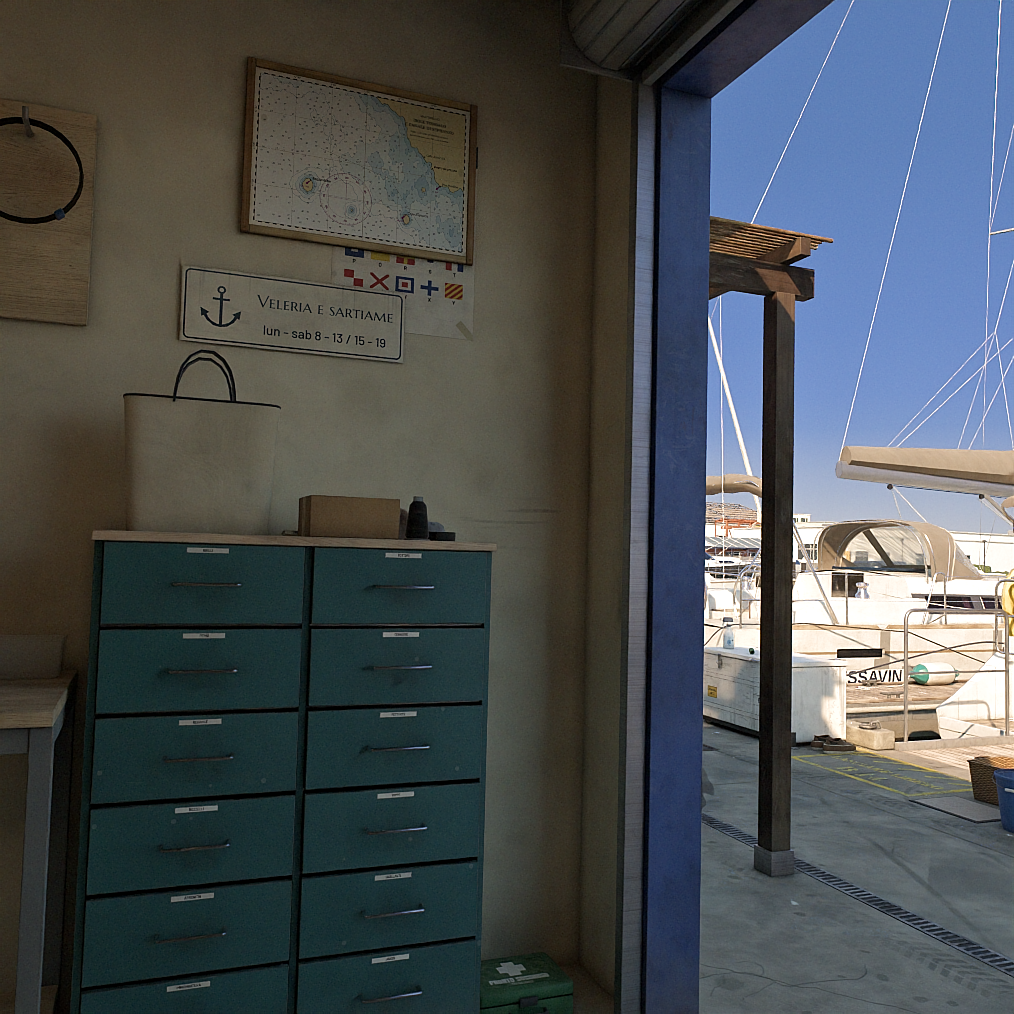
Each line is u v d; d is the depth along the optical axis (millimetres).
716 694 6696
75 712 2261
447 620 2239
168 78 2405
